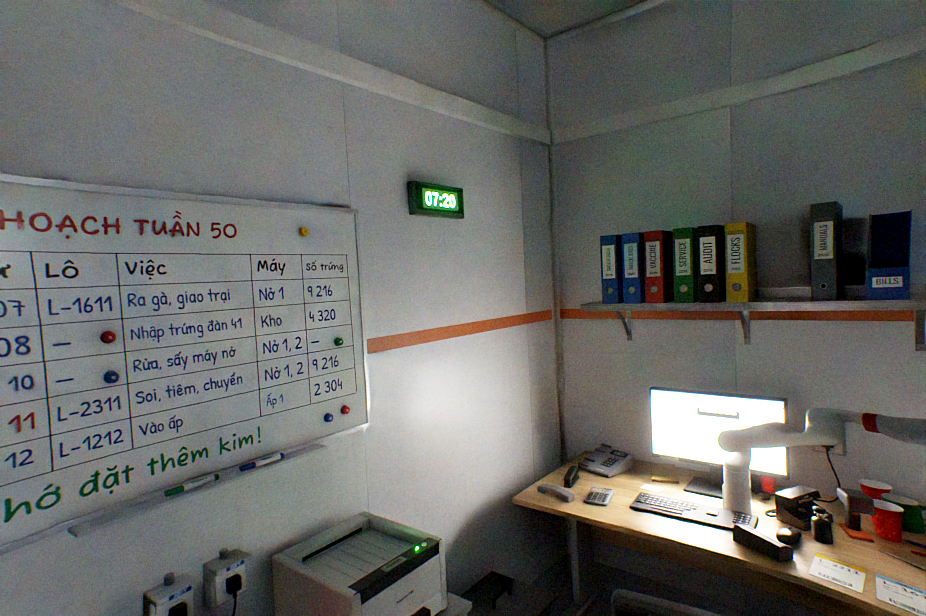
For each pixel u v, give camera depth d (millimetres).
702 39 2461
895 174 2102
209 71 1494
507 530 2631
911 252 2089
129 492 1314
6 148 1172
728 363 2485
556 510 2249
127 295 1312
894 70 2101
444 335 2268
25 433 1170
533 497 2378
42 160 1210
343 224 1829
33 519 1187
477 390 2450
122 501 1303
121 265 1302
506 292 2644
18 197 1165
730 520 2053
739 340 2450
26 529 1181
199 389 1445
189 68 1452
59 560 1237
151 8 1349
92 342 1255
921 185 2068
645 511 2191
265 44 1583
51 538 1225
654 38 2588
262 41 1576
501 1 2521
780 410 2188
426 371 2179
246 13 1582
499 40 2605
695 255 2308
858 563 1819
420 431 2149
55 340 1203
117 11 1331
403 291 2079
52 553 1228
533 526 2822
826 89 2204
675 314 2615
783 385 2356
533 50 2853
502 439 2605
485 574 2485
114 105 1314
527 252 2800
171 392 1389
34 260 1179
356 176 1900
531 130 2757
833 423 1716
